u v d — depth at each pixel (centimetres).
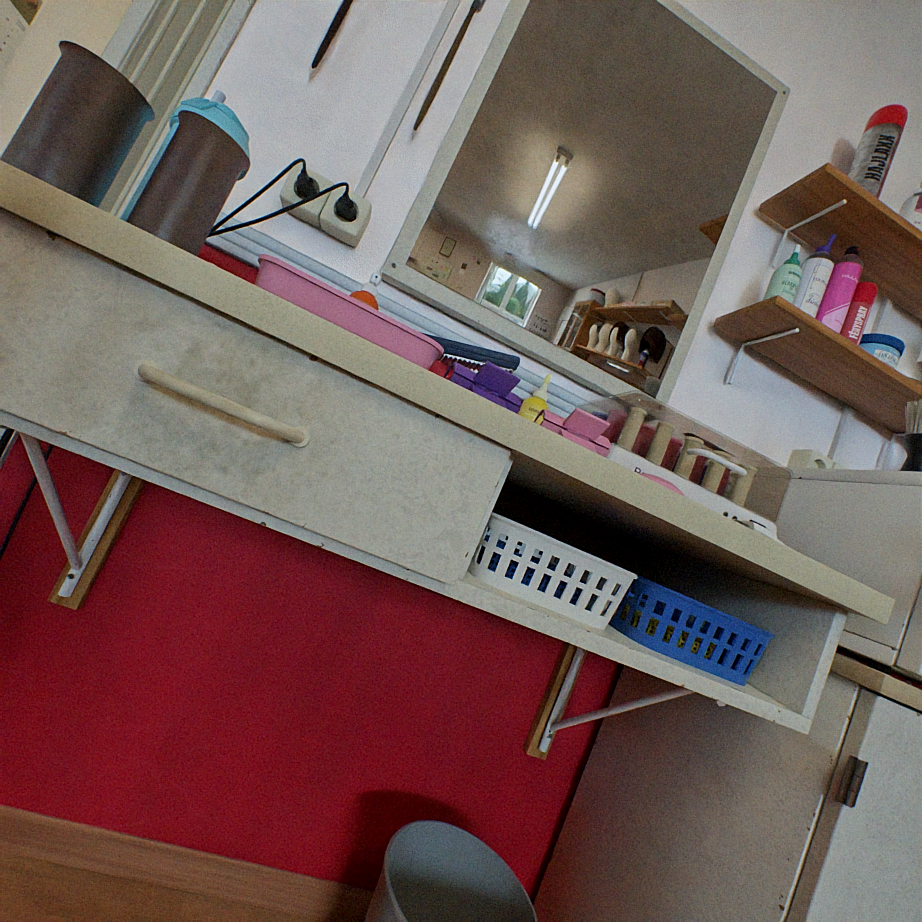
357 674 75.9
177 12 75.6
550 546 47.4
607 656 45.3
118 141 37.7
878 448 101.6
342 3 73.1
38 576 66.0
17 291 32.8
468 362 56.7
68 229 32.5
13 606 65.3
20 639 65.4
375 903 55.8
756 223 94.7
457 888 66.8
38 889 60.8
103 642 67.7
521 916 60.5
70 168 35.6
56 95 34.7
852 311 88.3
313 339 36.2
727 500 58.9
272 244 72.4
